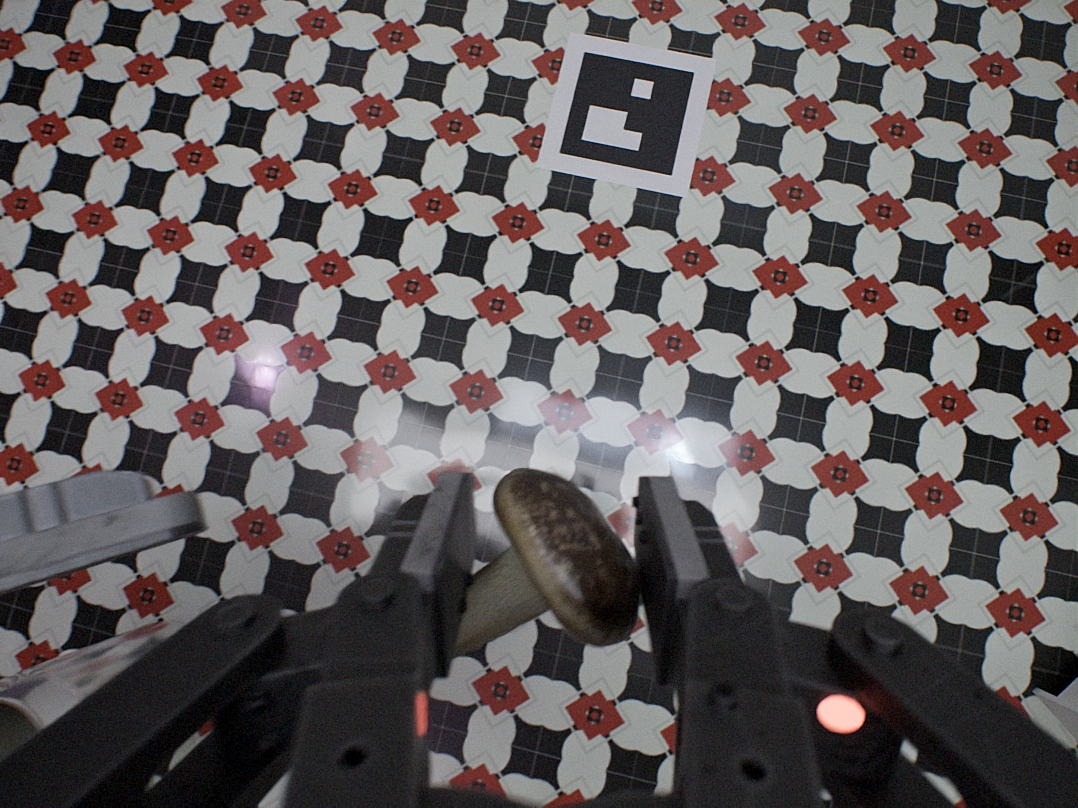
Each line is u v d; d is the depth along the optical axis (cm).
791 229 35.5
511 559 11.9
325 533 34.5
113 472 9.2
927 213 35.2
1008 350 34.0
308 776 5.5
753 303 35.0
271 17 38.8
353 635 7.9
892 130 36.0
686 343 34.9
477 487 34.4
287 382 35.7
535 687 32.9
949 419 33.7
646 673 32.7
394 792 5.3
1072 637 31.9
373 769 5.5
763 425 34.1
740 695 6.4
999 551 32.7
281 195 37.2
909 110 36.1
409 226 36.6
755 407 34.3
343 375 35.6
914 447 33.6
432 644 9.5
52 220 37.7
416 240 36.4
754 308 35.0
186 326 36.4
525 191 36.5
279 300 36.4
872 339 34.5
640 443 34.3
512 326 35.5
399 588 8.8
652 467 34.1
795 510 33.5
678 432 34.3
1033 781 5.9
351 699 6.3
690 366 34.7
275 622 8.1
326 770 5.5
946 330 34.3
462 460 34.6
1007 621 32.2
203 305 36.5
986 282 34.6
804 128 36.2
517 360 35.2
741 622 8.1
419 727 6.4
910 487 33.3
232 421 35.5
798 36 37.0
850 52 36.7
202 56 38.7
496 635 12.0
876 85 36.4
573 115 37.0
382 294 36.1
